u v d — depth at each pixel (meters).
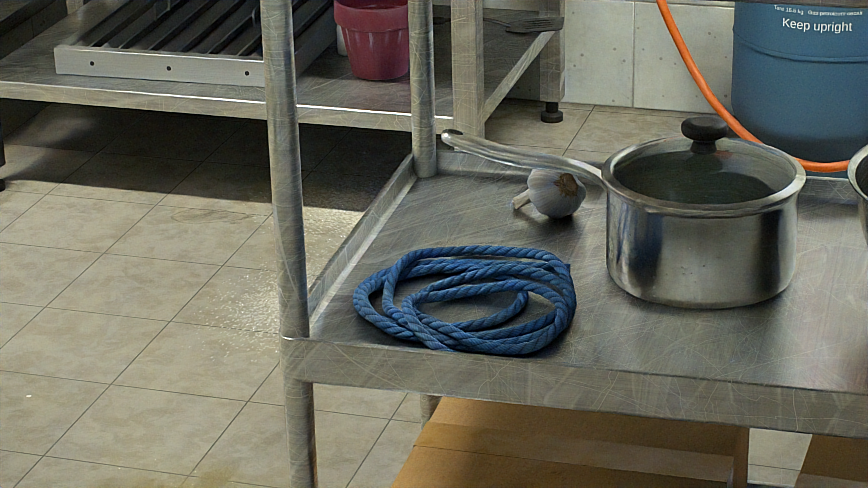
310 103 3.135
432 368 1.632
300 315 1.651
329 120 3.124
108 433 2.590
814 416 1.560
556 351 1.671
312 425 1.698
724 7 3.532
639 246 1.737
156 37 3.362
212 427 2.597
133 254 3.111
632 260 1.749
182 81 3.244
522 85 3.702
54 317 2.911
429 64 1.988
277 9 1.543
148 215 3.253
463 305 1.757
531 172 1.920
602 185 1.810
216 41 3.340
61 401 2.674
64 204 3.305
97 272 3.053
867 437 1.556
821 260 1.824
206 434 2.581
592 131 3.552
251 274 3.031
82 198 3.327
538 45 3.415
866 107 3.190
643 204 1.711
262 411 2.633
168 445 2.557
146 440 2.570
